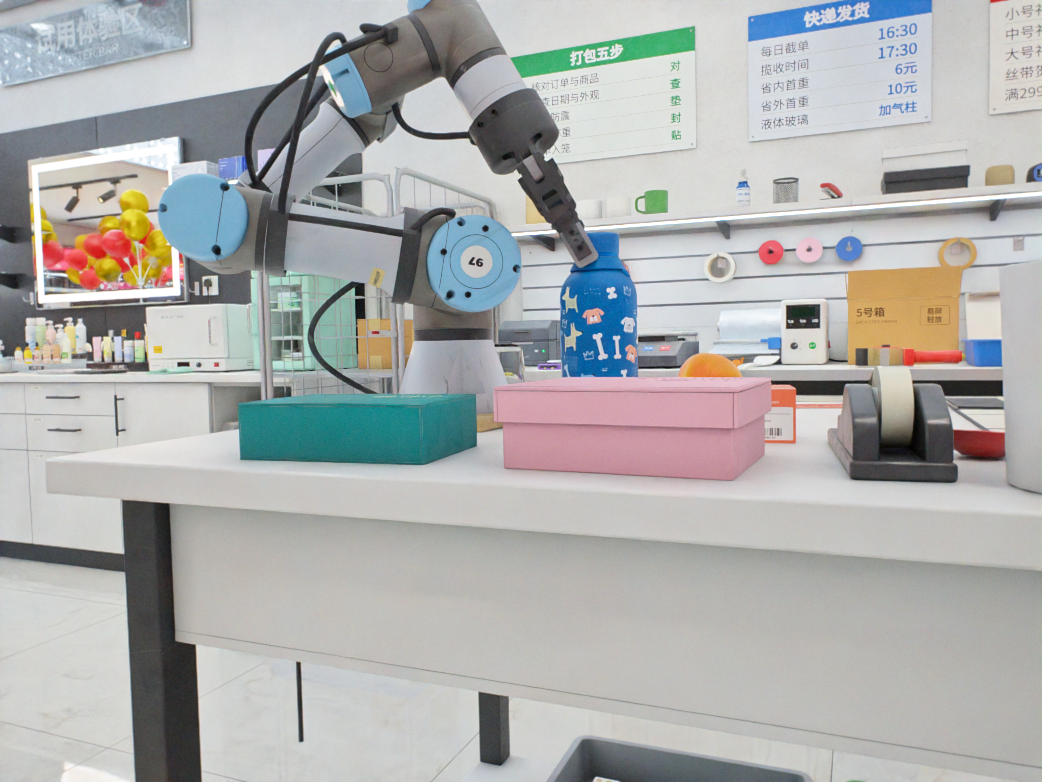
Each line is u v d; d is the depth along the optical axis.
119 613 2.917
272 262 0.736
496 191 3.158
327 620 0.637
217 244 0.705
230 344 3.324
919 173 2.377
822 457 0.588
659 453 0.518
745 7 2.758
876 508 0.425
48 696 2.227
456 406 0.651
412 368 0.890
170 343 3.400
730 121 2.799
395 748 1.899
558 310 3.064
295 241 0.735
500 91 0.741
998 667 0.456
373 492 0.548
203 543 0.683
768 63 2.735
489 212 3.129
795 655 0.499
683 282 2.872
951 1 2.519
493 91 0.741
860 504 0.429
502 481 0.516
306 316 3.113
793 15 2.695
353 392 3.183
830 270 2.681
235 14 3.602
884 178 2.412
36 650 2.572
